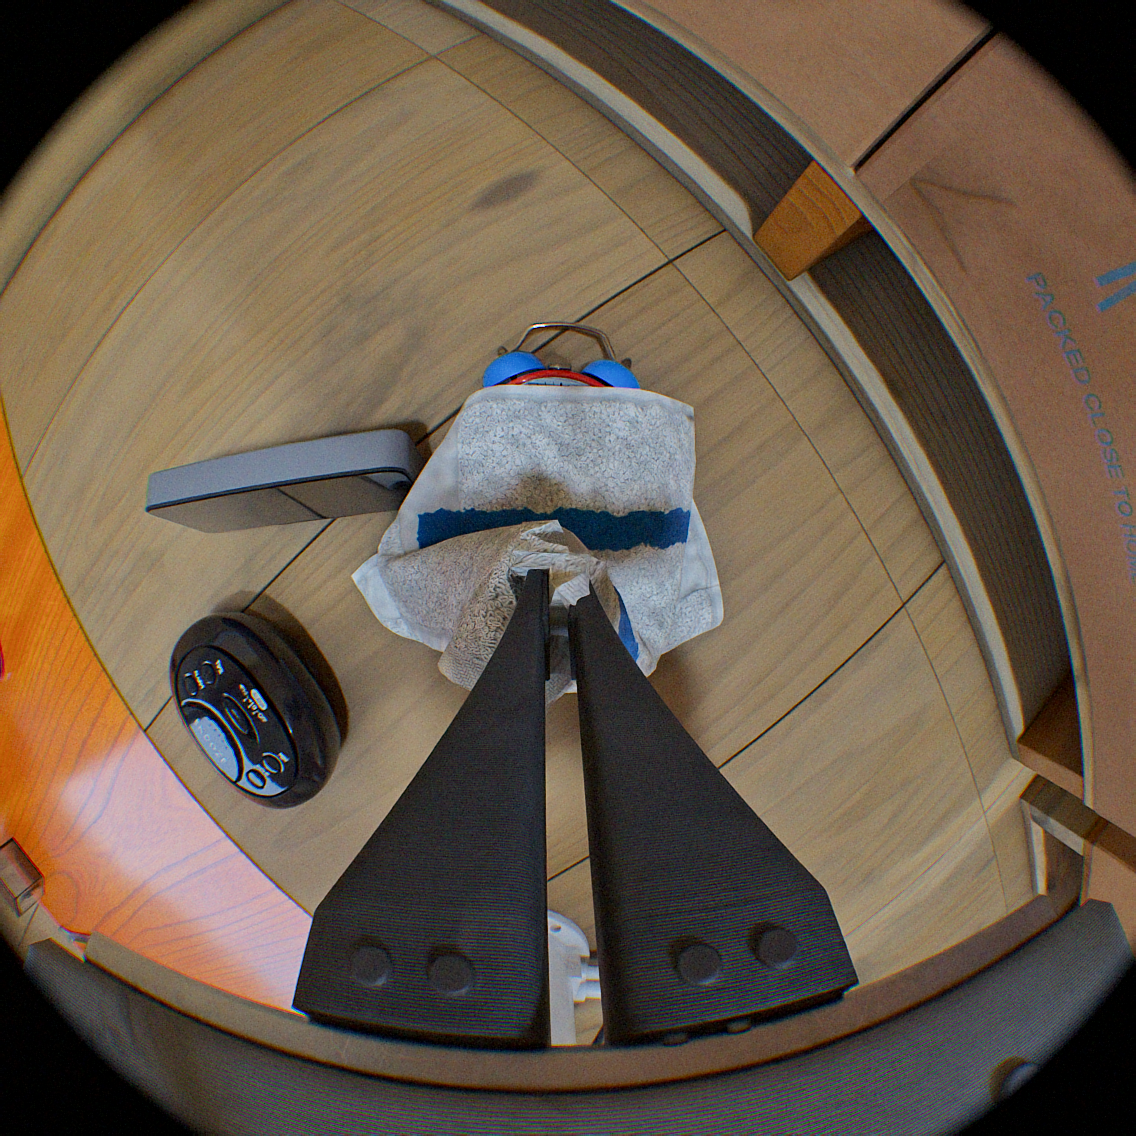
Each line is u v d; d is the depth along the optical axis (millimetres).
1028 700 304
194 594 276
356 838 302
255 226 248
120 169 220
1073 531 162
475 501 224
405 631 273
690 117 239
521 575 114
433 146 249
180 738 287
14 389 239
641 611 254
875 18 71
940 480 276
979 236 120
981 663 312
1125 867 168
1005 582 288
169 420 261
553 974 266
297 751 239
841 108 124
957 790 326
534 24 221
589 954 313
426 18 226
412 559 195
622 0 140
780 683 302
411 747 295
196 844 296
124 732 282
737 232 258
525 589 102
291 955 313
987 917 363
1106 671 169
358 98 238
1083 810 255
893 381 267
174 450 264
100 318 244
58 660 272
